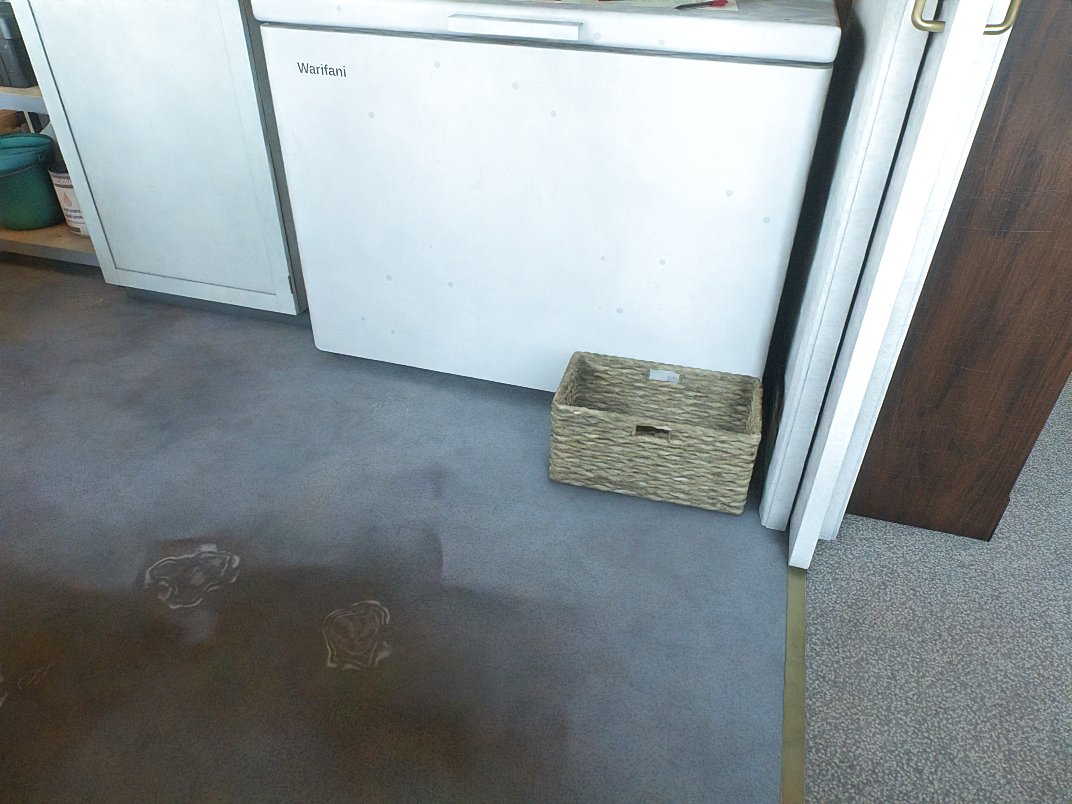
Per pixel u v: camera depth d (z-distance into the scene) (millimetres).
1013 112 1065
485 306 1706
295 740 1106
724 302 1537
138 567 1372
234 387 1851
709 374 1580
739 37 1264
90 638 1245
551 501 1537
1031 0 991
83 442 1665
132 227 2003
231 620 1280
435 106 1483
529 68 1392
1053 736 1134
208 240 1954
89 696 1158
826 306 1204
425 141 1529
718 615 1307
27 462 1606
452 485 1571
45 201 2348
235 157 1793
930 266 1212
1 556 1387
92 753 1084
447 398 1830
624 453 1491
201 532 1447
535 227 1564
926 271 1136
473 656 1230
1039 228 1137
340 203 1666
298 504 1515
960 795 1058
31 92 2018
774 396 1747
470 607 1312
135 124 1822
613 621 1293
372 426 1732
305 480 1575
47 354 1959
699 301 1551
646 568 1393
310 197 1679
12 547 1406
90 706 1144
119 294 2239
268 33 1498
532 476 1599
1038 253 1156
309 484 1565
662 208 1466
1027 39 1015
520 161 1495
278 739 1107
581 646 1250
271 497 1531
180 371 1905
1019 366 1260
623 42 1320
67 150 1916
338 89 1521
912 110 1017
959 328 1253
